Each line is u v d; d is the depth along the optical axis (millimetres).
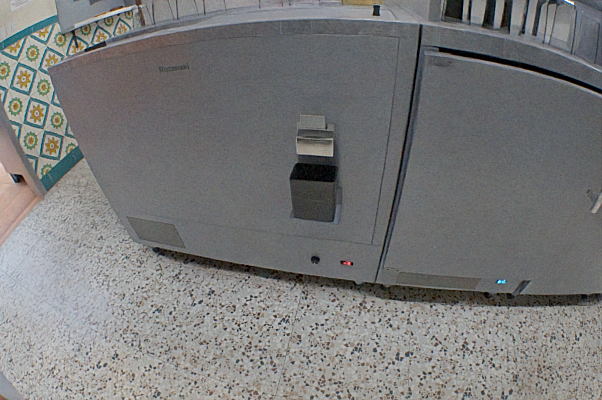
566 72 375
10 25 943
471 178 539
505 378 702
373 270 884
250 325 937
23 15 1028
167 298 1019
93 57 558
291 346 876
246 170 713
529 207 547
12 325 838
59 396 660
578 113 379
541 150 454
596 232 561
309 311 971
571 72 371
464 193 567
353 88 520
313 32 462
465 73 409
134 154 757
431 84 438
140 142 721
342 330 910
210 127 646
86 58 562
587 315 780
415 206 621
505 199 551
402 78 485
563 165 457
